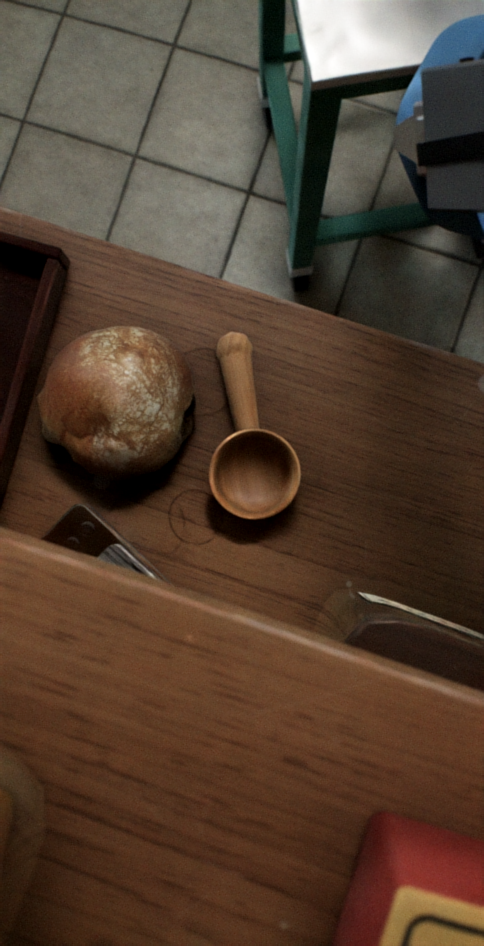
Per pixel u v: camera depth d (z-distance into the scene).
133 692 0.221
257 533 0.560
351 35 0.724
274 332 0.562
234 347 0.537
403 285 1.357
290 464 0.549
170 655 0.221
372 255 1.360
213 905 0.219
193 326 0.564
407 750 0.218
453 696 0.218
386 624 0.398
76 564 0.222
